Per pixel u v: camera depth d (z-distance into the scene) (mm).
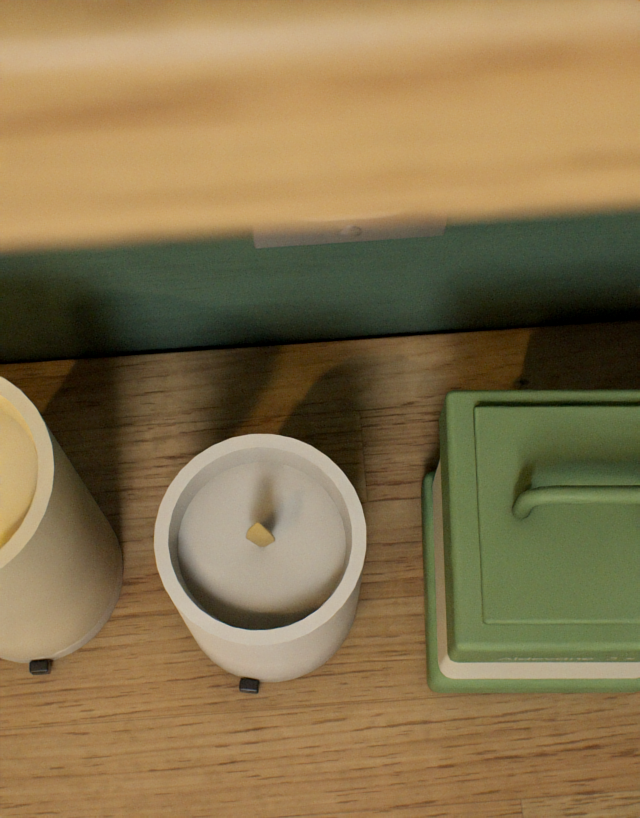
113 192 77
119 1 65
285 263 506
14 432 418
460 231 490
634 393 440
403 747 518
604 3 65
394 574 541
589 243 508
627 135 75
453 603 419
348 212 82
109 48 65
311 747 518
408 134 73
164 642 533
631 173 80
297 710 523
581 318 582
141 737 520
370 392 568
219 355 574
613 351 573
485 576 415
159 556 442
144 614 536
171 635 533
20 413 407
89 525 463
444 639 478
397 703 524
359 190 79
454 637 416
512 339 576
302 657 480
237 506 461
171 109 69
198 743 519
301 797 512
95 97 68
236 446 455
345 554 454
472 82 69
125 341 569
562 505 422
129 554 545
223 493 462
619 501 401
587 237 503
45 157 73
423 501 534
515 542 418
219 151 74
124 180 76
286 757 517
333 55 66
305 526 459
